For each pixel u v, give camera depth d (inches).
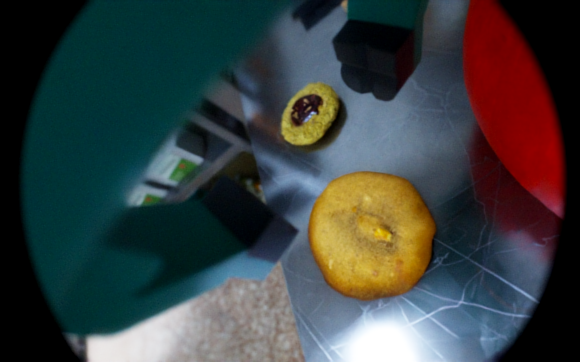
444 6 7.15
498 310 4.28
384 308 5.69
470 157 5.55
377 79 2.42
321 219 6.96
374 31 2.15
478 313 4.49
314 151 8.62
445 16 7.03
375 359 5.39
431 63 6.90
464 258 5.01
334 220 6.69
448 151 5.92
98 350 94.35
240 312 51.39
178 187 29.30
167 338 64.31
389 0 1.97
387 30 2.10
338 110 8.55
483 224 4.98
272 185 9.37
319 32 10.67
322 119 8.07
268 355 43.94
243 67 13.94
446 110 6.24
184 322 61.79
